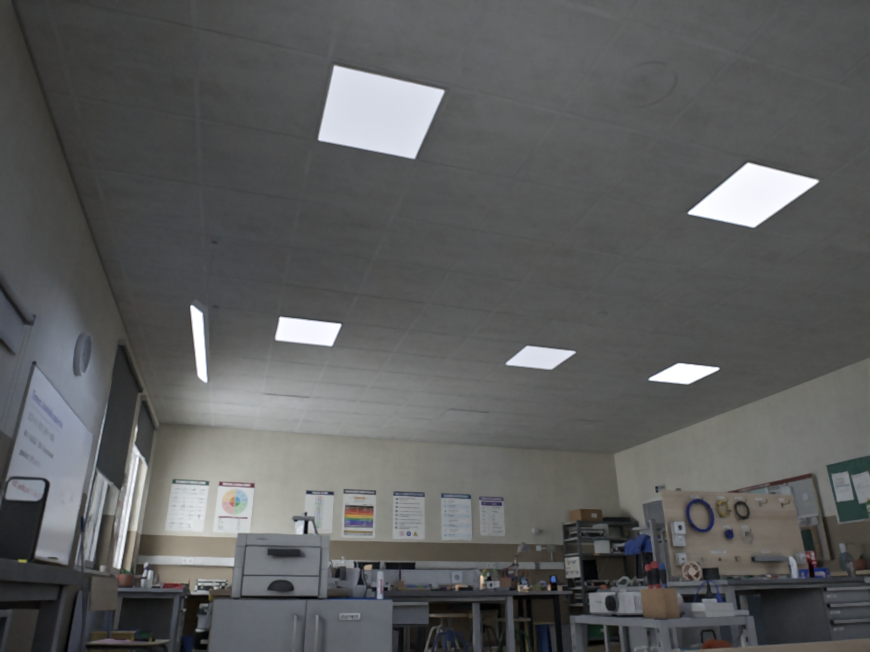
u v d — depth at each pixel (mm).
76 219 3869
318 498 9160
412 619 3761
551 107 3165
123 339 5549
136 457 8076
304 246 4419
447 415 8527
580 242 4385
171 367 6736
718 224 4171
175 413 8435
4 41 2535
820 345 6228
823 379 7078
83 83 2981
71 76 2938
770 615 4349
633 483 10319
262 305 5309
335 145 3425
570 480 10510
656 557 4460
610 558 10178
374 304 5301
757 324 5729
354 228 4207
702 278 4887
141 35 2728
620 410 8378
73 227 3828
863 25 2676
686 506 4506
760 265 4694
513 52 2840
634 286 5012
